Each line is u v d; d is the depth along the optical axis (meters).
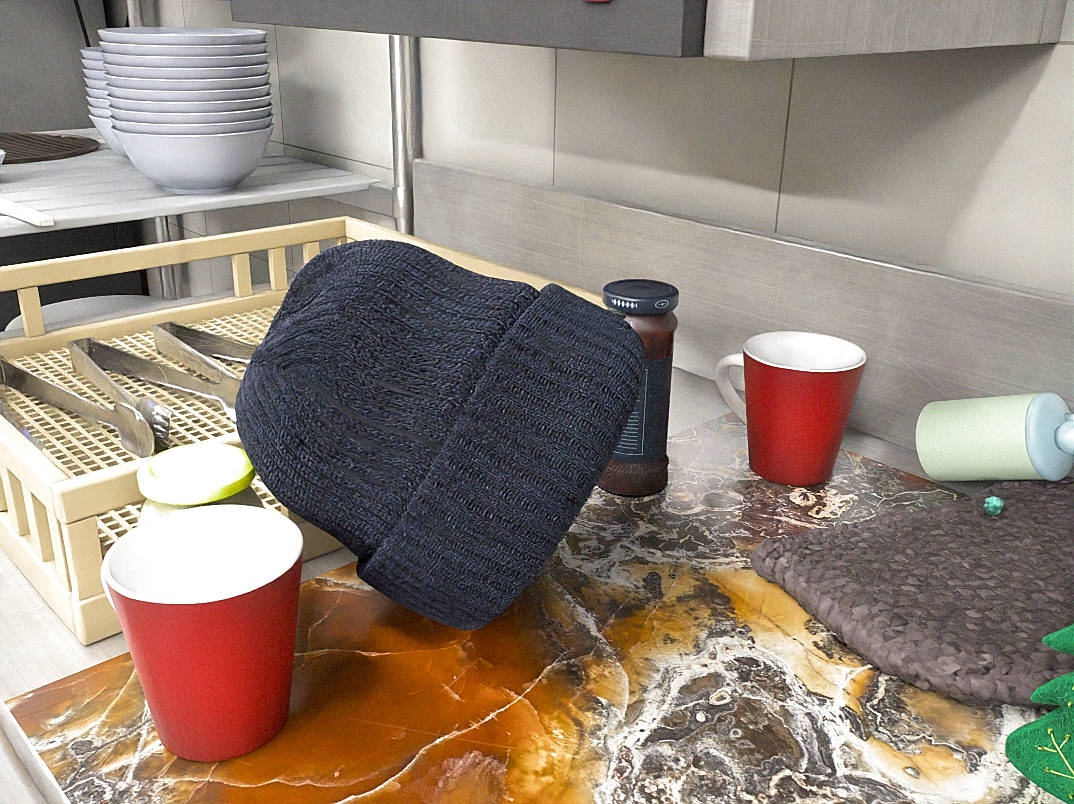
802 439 0.765
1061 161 0.758
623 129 1.063
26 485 0.594
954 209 0.825
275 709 0.508
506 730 0.525
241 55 1.189
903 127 0.840
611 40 0.554
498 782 0.491
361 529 0.546
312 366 0.511
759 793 0.487
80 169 1.393
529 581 0.523
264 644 0.481
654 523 0.729
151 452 0.771
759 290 0.935
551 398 0.513
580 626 0.611
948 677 0.542
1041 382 0.767
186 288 1.980
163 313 1.076
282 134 1.575
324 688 0.553
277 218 1.650
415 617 0.616
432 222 1.278
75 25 1.872
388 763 0.501
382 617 0.616
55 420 0.853
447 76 1.252
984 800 0.486
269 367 0.526
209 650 0.465
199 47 1.150
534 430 0.506
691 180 1.014
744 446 0.854
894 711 0.544
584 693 0.553
